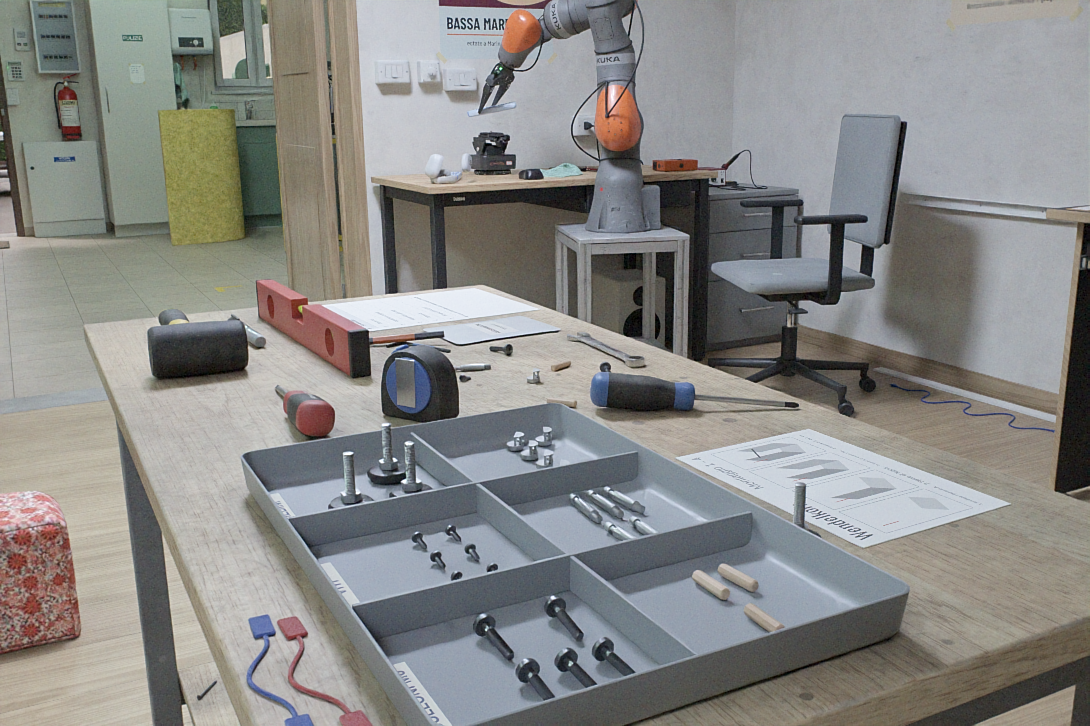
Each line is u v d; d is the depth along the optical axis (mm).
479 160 3995
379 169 4087
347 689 533
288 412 953
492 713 505
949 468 835
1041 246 3453
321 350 1220
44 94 8456
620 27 3489
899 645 568
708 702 517
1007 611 604
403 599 579
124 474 1437
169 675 1526
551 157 4421
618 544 640
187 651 2048
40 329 5021
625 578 645
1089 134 3252
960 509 750
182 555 696
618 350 1214
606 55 3523
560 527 723
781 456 866
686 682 504
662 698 500
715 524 673
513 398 1048
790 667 538
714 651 507
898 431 3323
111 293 5955
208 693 1499
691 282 4386
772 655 528
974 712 622
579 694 474
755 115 4661
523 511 752
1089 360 2683
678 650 527
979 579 644
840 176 3708
